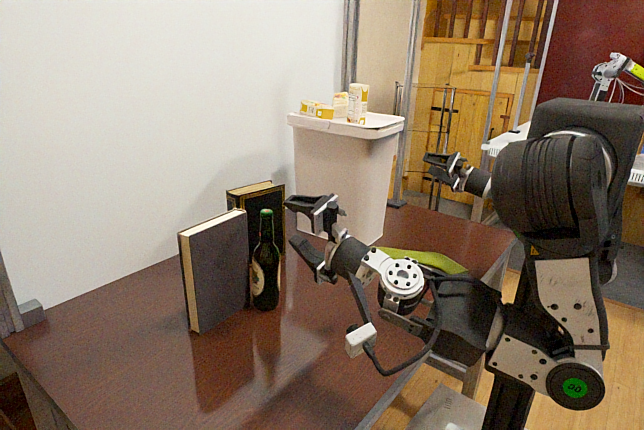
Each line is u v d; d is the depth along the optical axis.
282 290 0.974
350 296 0.959
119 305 0.903
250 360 0.762
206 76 1.042
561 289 0.451
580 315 0.449
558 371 0.460
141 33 0.888
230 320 0.867
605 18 2.639
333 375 0.733
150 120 0.957
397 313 0.549
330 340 0.818
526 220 0.446
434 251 1.173
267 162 1.297
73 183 0.860
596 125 0.502
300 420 0.645
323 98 1.429
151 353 0.771
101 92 0.856
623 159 0.491
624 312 2.250
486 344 0.485
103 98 0.862
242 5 1.070
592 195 0.401
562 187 0.411
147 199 1.004
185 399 0.676
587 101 0.564
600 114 0.499
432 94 3.580
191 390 0.694
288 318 0.878
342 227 1.176
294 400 0.681
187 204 1.101
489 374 1.807
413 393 1.700
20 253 0.816
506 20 2.096
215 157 1.132
